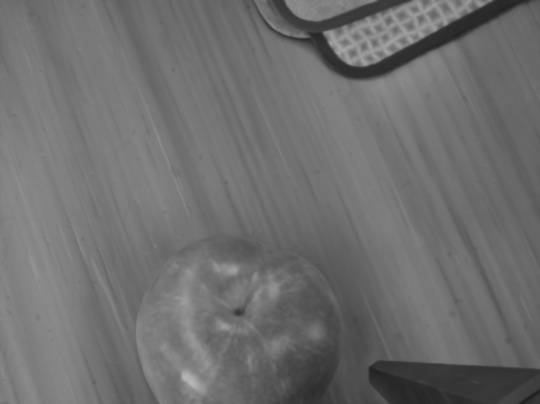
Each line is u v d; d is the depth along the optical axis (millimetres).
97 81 716
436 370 579
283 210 698
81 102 712
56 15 726
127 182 701
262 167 704
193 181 701
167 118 710
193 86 716
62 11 727
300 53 721
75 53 720
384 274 689
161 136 708
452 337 681
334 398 672
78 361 675
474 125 712
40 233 693
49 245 691
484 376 555
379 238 694
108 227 694
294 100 714
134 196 699
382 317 683
